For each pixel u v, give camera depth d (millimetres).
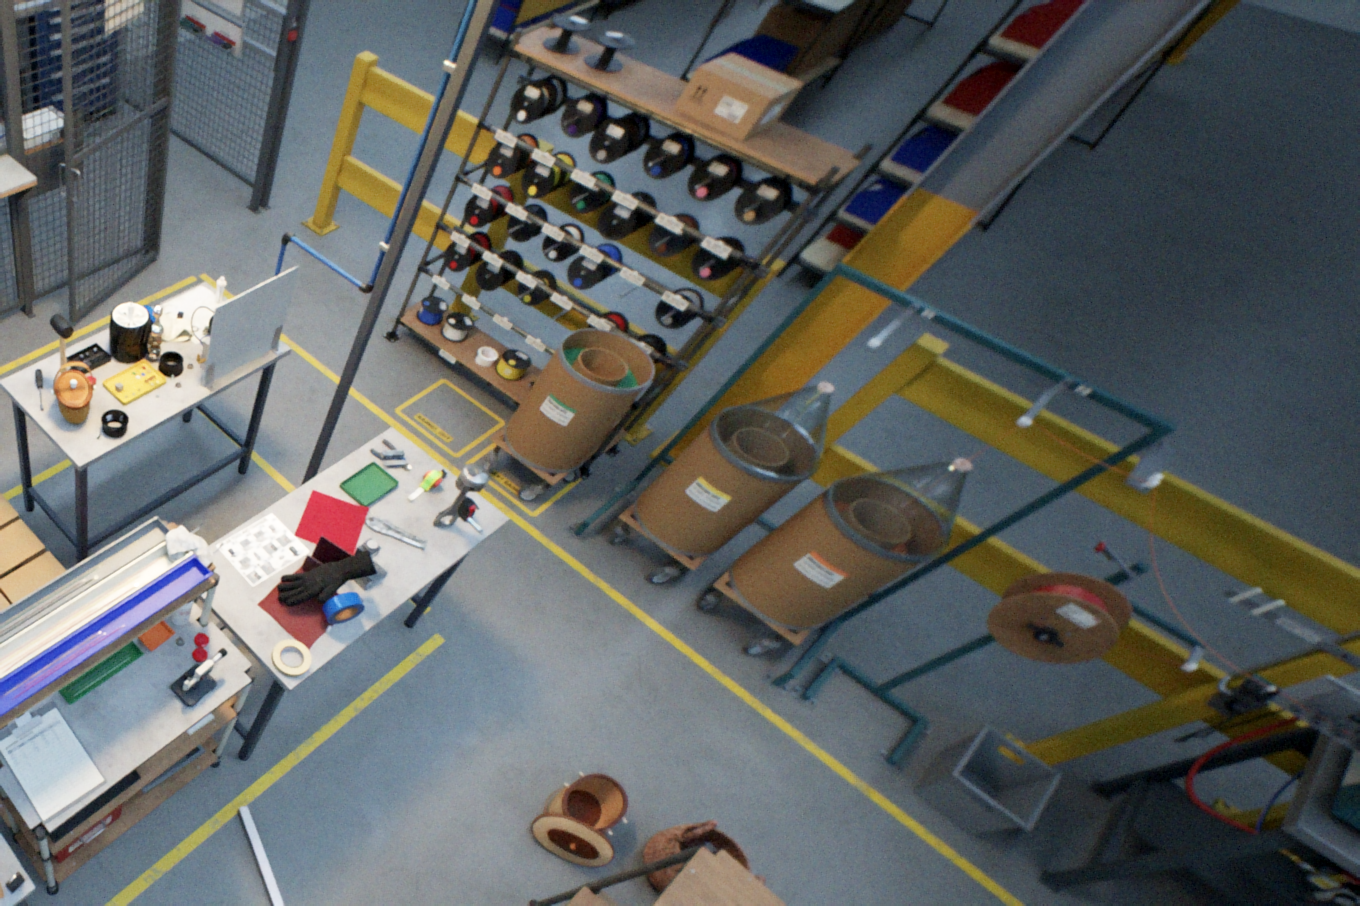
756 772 3172
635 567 3750
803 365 3523
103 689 2372
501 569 3728
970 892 2917
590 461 4009
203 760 3018
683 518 3397
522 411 3754
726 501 3222
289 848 2965
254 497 3955
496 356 4288
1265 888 2750
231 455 3847
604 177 3498
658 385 3759
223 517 3877
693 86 2938
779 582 3204
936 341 3097
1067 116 2582
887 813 3084
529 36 3371
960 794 2982
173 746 2564
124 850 2949
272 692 2600
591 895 2510
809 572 3085
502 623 3556
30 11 3473
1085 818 3085
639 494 4015
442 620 3559
